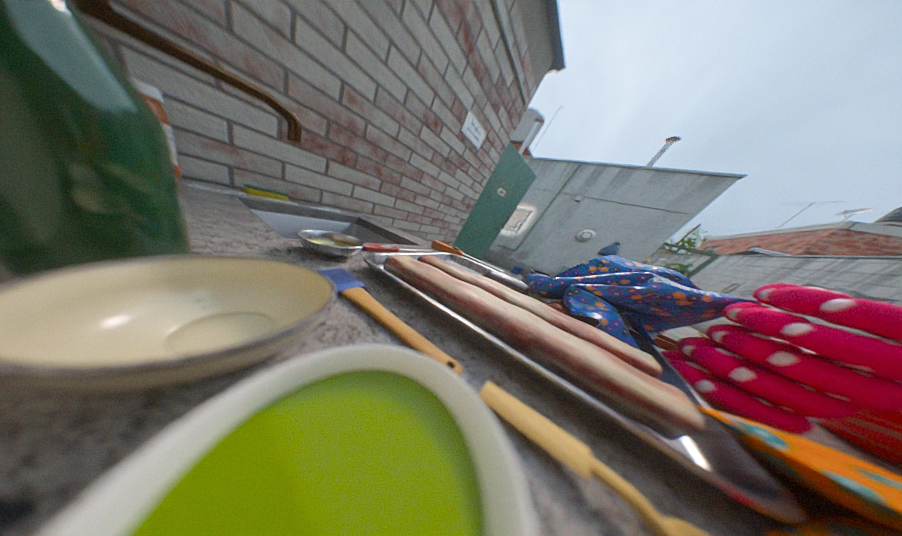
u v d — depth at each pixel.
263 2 0.430
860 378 0.152
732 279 4.600
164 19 0.372
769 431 0.117
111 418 0.072
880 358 0.142
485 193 1.876
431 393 0.092
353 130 0.699
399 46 0.638
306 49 0.511
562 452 0.099
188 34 0.396
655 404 0.130
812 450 0.107
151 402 0.079
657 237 3.088
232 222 0.300
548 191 3.887
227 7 0.407
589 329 0.216
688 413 0.126
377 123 0.738
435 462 0.067
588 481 0.099
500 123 1.214
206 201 0.363
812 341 0.161
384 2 0.554
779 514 0.089
